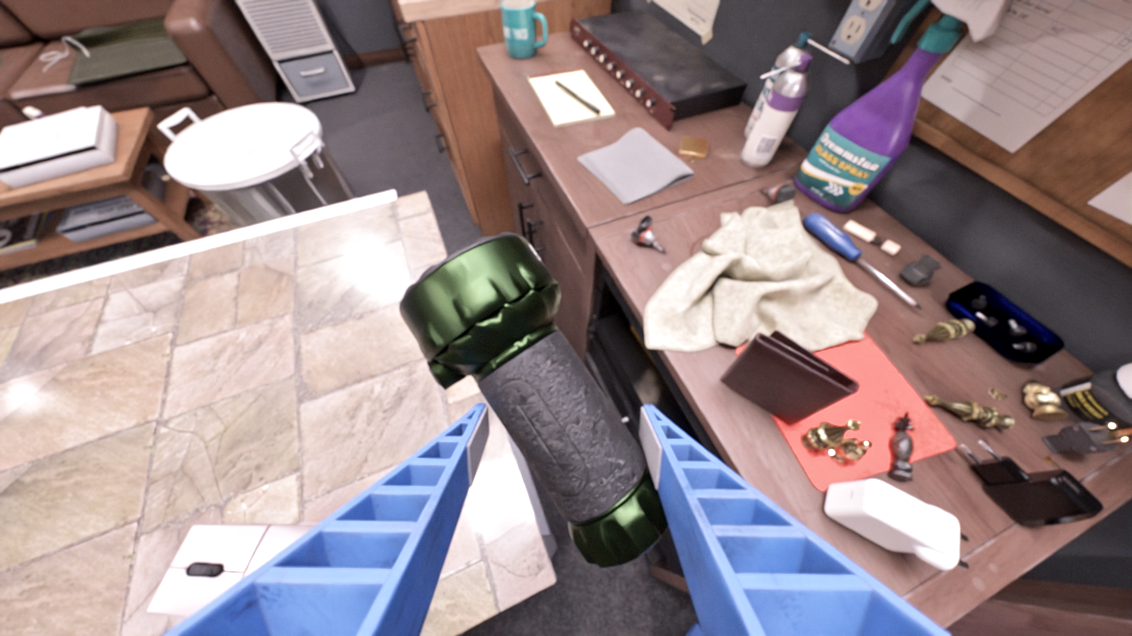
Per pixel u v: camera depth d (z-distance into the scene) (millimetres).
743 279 453
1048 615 419
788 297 423
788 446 373
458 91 1084
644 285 486
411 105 2250
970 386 408
